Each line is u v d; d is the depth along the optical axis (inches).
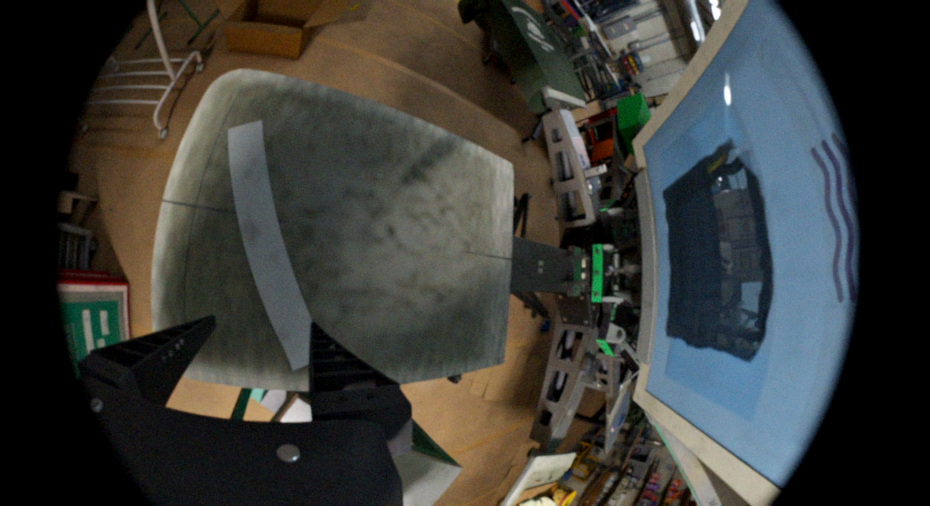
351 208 10.75
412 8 54.20
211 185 6.54
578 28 49.79
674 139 10.66
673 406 8.63
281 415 8.34
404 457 11.83
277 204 8.61
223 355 6.35
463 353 14.16
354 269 10.66
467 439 55.61
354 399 2.52
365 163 11.30
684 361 9.03
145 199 16.21
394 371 11.37
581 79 79.64
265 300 7.99
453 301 14.01
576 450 103.67
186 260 5.70
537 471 19.23
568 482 84.67
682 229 10.89
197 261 6.08
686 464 6.92
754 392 3.07
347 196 10.69
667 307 12.01
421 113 54.64
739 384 4.21
